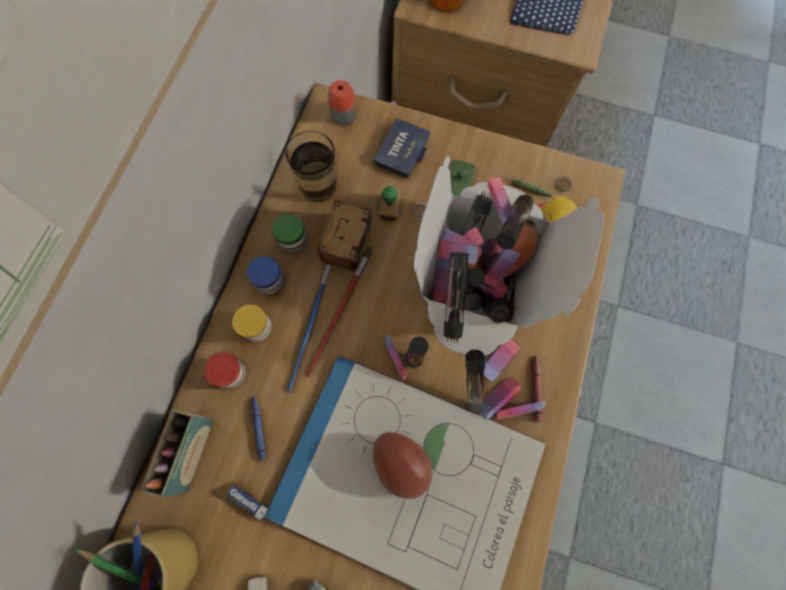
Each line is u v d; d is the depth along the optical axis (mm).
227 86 520
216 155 542
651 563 1087
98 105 337
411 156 698
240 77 541
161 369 568
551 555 1088
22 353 341
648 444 1161
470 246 561
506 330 550
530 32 986
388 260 667
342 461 582
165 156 452
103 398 473
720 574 1083
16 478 390
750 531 1109
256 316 601
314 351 629
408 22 997
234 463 588
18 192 297
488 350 556
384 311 646
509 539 560
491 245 612
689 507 1122
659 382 1204
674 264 1296
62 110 310
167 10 375
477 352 547
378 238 677
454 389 618
